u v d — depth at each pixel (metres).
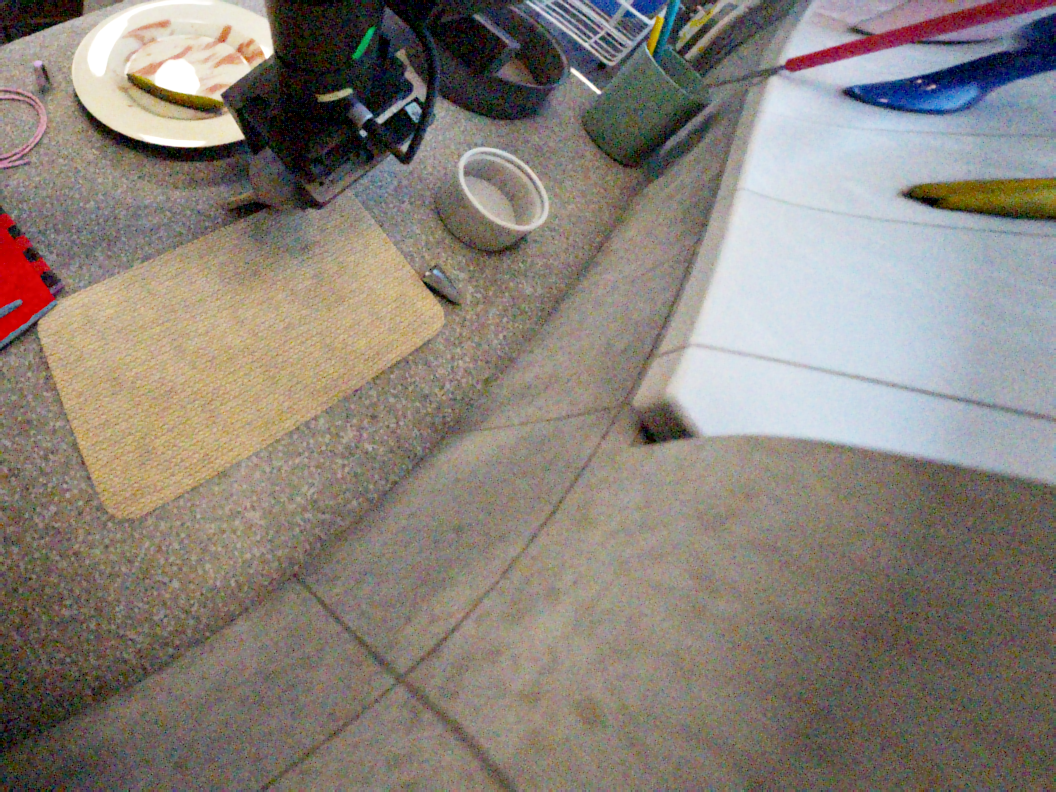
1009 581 0.051
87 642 0.206
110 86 0.410
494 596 0.108
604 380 0.171
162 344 0.298
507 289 0.331
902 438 0.098
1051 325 0.123
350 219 0.357
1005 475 0.062
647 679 0.057
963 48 0.262
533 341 0.301
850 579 0.055
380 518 0.226
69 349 0.293
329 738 0.091
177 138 0.372
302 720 0.105
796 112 0.204
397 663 0.108
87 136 0.400
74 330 0.300
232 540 0.240
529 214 0.340
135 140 0.399
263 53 0.445
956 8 0.261
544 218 0.314
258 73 0.268
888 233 0.146
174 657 0.205
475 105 0.431
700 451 0.087
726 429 0.098
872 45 0.201
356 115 0.234
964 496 0.057
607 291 0.259
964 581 0.052
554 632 0.077
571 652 0.069
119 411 0.274
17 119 0.409
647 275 0.220
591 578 0.084
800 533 0.060
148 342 0.298
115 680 0.196
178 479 0.254
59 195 0.364
